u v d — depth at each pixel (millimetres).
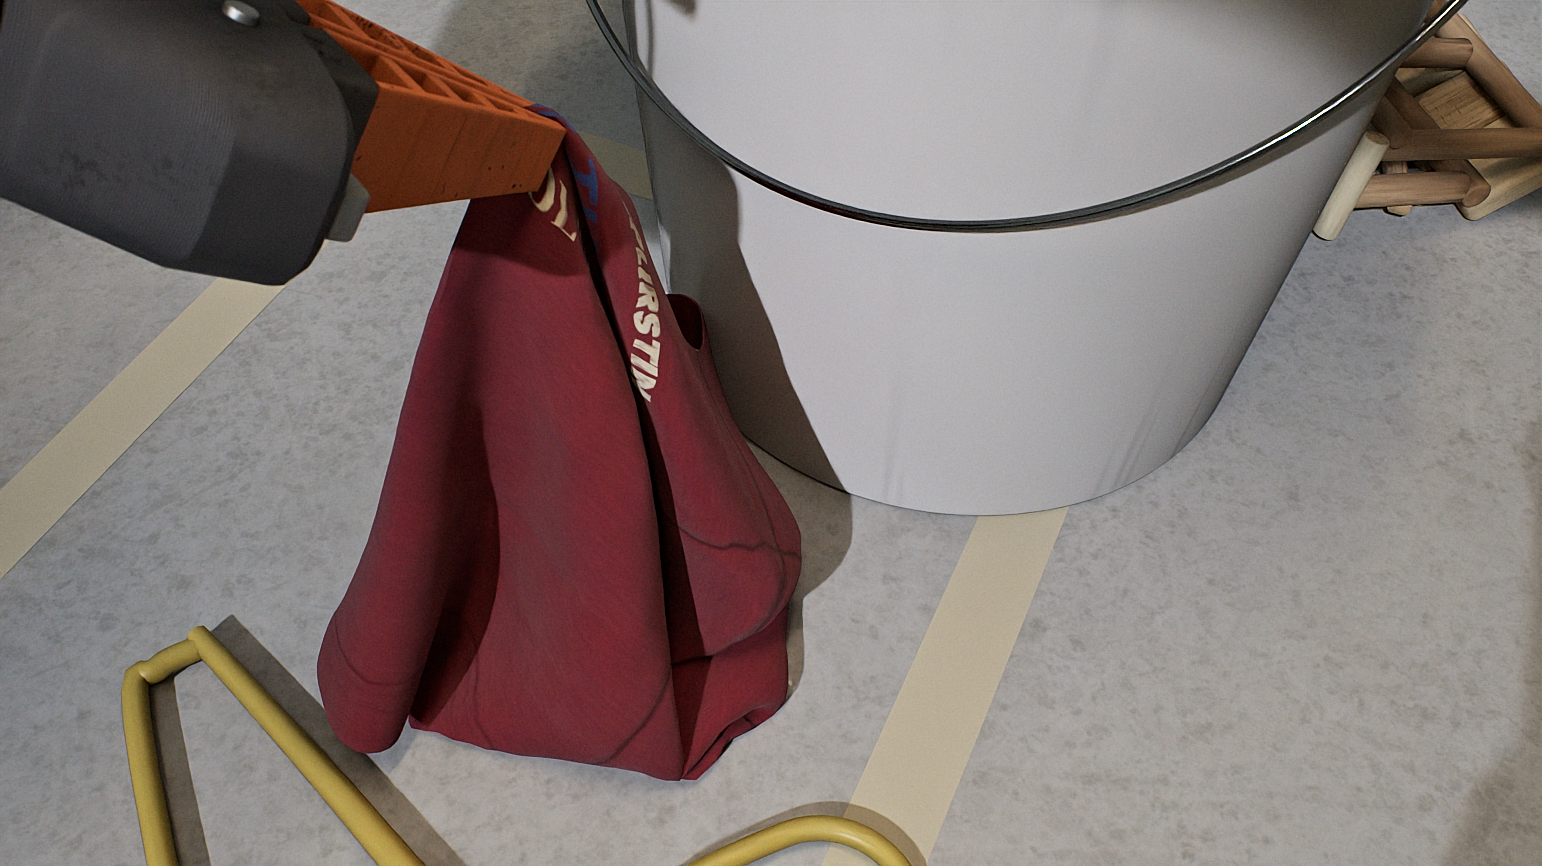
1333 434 495
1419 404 505
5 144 212
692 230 428
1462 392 510
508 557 404
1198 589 451
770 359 439
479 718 405
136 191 213
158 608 439
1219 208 361
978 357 399
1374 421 500
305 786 401
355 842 391
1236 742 416
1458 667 434
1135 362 409
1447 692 428
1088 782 407
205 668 426
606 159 586
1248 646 438
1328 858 393
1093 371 407
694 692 410
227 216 217
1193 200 355
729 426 429
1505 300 542
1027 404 416
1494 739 418
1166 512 471
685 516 378
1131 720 420
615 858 389
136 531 459
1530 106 550
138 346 513
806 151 358
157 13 211
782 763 409
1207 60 315
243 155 212
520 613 402
